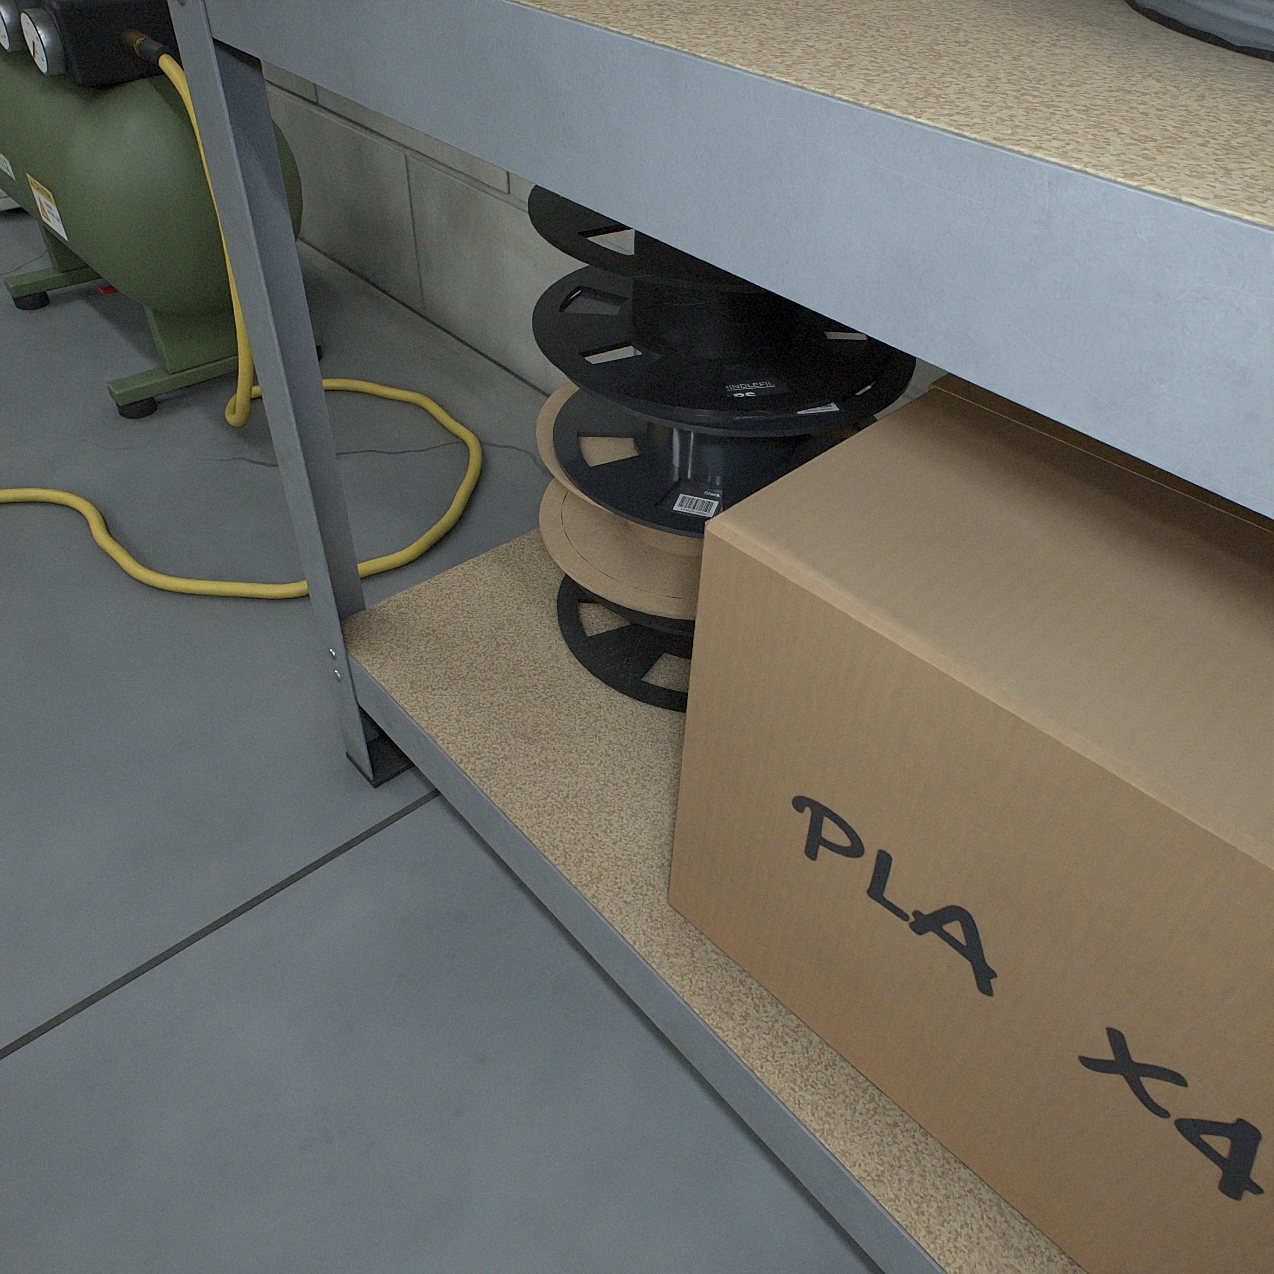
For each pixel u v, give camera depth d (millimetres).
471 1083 567
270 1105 554
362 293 1338
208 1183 524
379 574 901
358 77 337
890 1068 426
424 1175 530
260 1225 510
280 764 734
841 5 276
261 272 471
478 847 686
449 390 1152
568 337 535
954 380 432
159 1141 538
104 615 847
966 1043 379
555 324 546
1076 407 195
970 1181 416
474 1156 538
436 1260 501
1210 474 181
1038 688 293
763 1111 453
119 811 697
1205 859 265
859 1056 440
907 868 356
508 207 1052
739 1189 531
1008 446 394
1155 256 172
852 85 213
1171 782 268
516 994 608
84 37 848
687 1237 513
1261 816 260
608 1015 600
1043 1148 374
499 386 1162
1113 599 325
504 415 1115
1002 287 196
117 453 1030
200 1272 494
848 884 387
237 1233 507
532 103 276
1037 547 345
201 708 772
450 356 1214
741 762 401
